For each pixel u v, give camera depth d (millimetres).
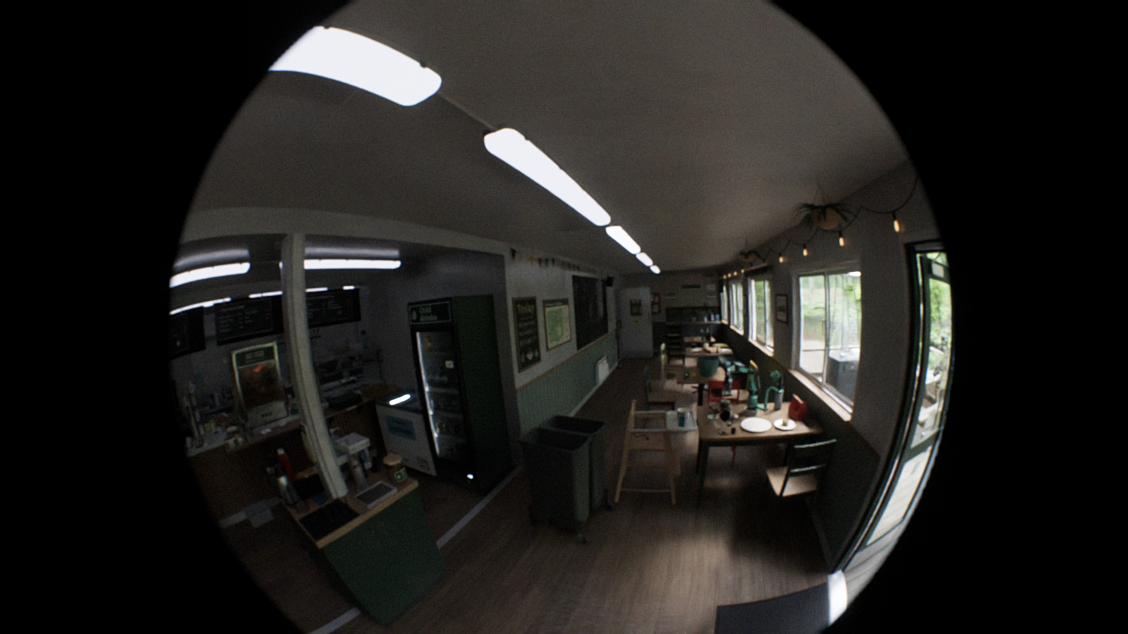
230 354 1848
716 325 8191
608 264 6327
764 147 949
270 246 1422
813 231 1907
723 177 1395
